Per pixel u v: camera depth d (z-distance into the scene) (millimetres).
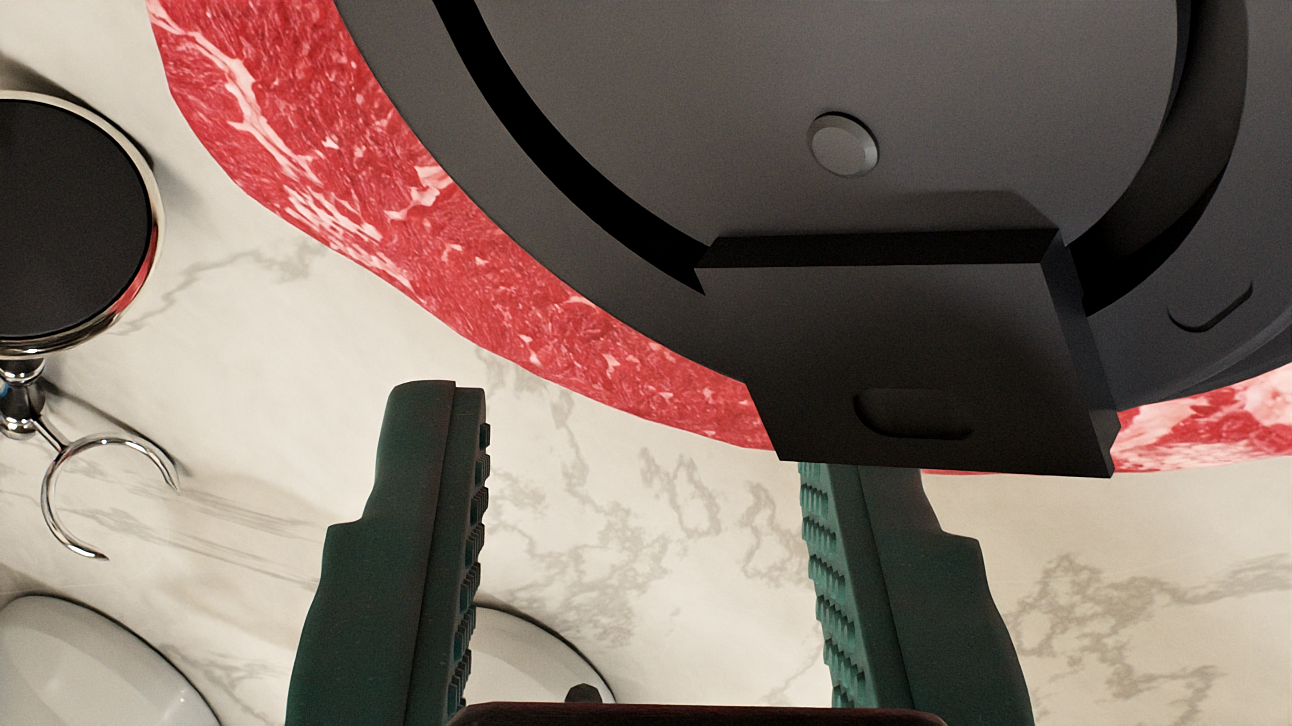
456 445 215
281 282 487
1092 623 425
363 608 184
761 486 449
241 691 660
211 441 557
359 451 522
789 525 454
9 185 461
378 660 176
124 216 465
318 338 496
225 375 529
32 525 651
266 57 404
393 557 192
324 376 506
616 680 537
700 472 456
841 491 208
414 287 434
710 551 476
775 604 477
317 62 396
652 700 535
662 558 487
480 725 116
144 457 582
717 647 502
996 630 184
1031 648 441
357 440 519
